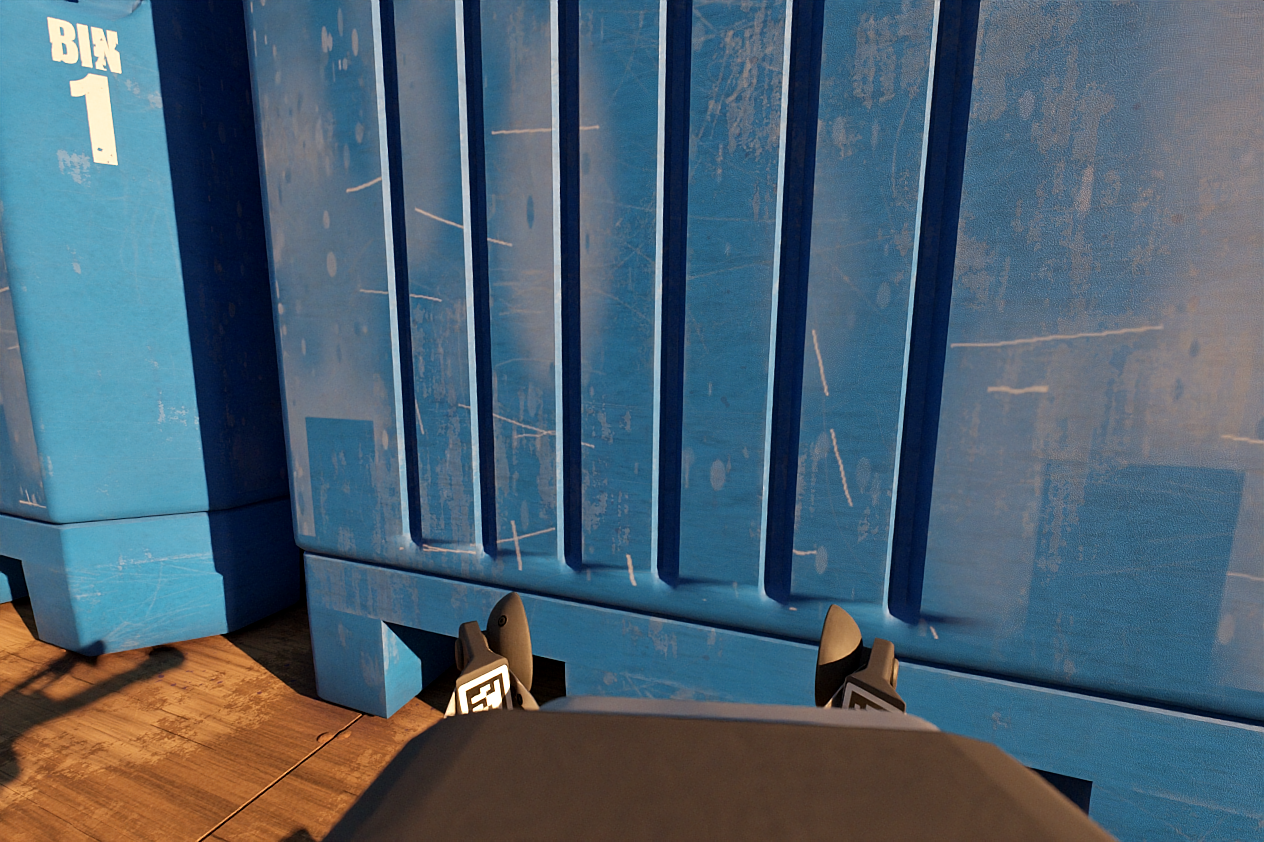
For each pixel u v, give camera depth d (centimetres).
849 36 35.1
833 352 38.2
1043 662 36.2
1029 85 32.2
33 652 77.9
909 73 34.2
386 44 48.7
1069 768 37.2
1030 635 36.3
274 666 75.0
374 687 61.2
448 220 47.9
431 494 53.1
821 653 18.5
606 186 42.3
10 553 76.9
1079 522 34.4
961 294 34.9
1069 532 34.7
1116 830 36.7
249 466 81.3
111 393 70.8
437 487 52.7
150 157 69.2
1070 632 35.4
